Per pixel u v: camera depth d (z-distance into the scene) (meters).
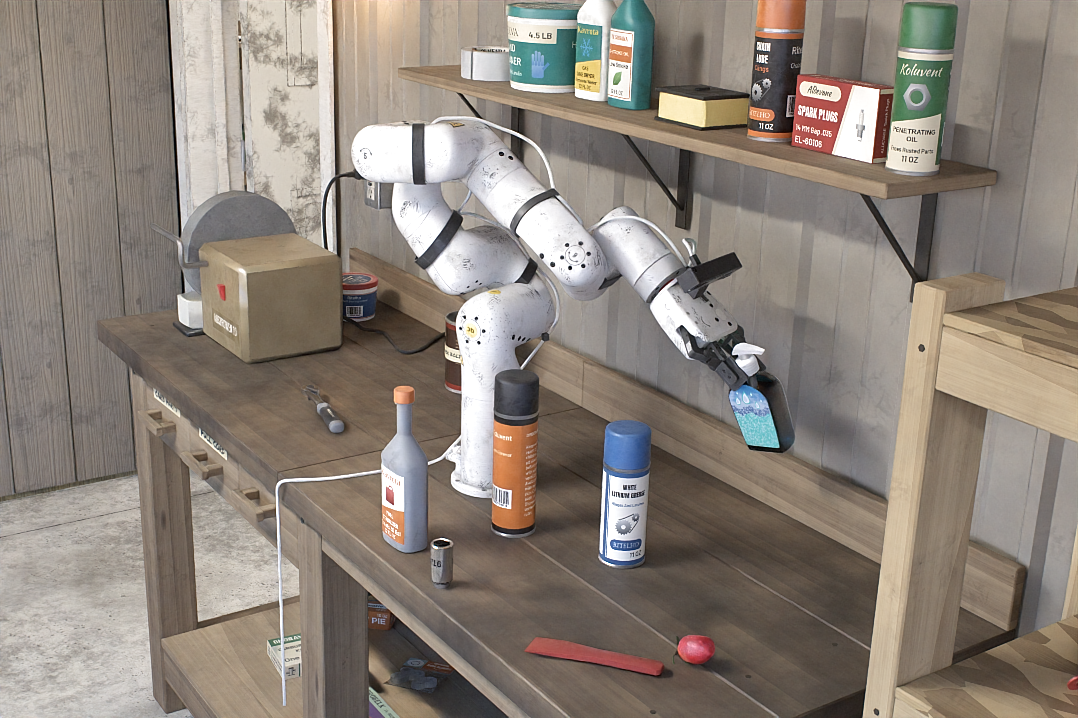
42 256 4.077
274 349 2.717
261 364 2.707
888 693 1.420
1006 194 1.728
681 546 1.997
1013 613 1.782
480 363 2.083
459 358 2.558
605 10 2.155
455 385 2.581
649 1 2.248
